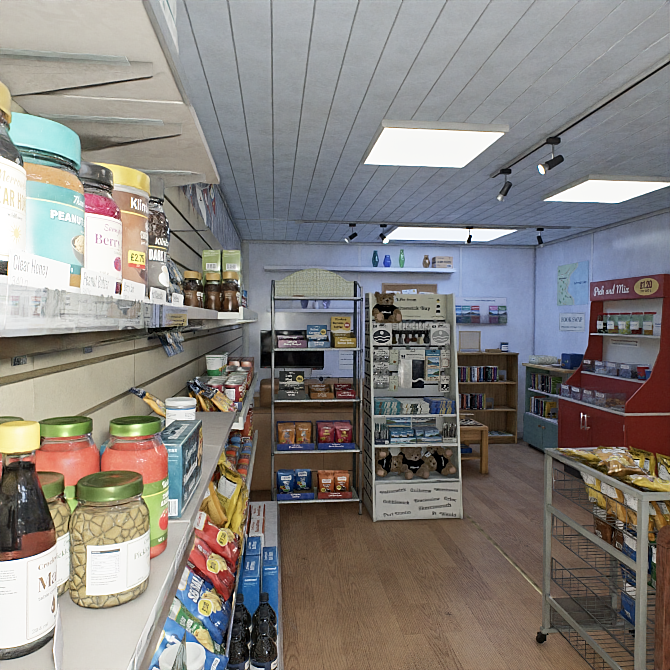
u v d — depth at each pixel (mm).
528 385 6157
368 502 4026
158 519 634
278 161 3119
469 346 6484
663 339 4194
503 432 6415
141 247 543
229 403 2117
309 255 6255
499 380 6438
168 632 881
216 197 3589
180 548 650
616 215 4653
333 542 3471
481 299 6475
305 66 1950
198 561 1203
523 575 3032
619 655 2311
